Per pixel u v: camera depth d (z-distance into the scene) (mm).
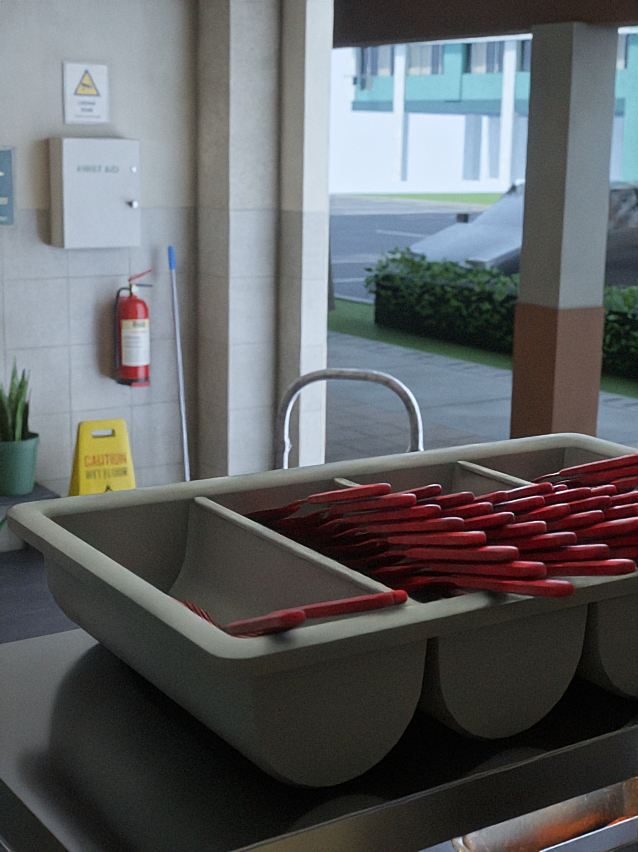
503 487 1080
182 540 1000
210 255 6200
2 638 5005
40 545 879
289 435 6281
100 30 5850
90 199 5801
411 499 846
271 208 6137
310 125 5937
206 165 6148
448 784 762
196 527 998
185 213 6236
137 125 6025
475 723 797
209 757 788
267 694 713
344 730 745
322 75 5925
